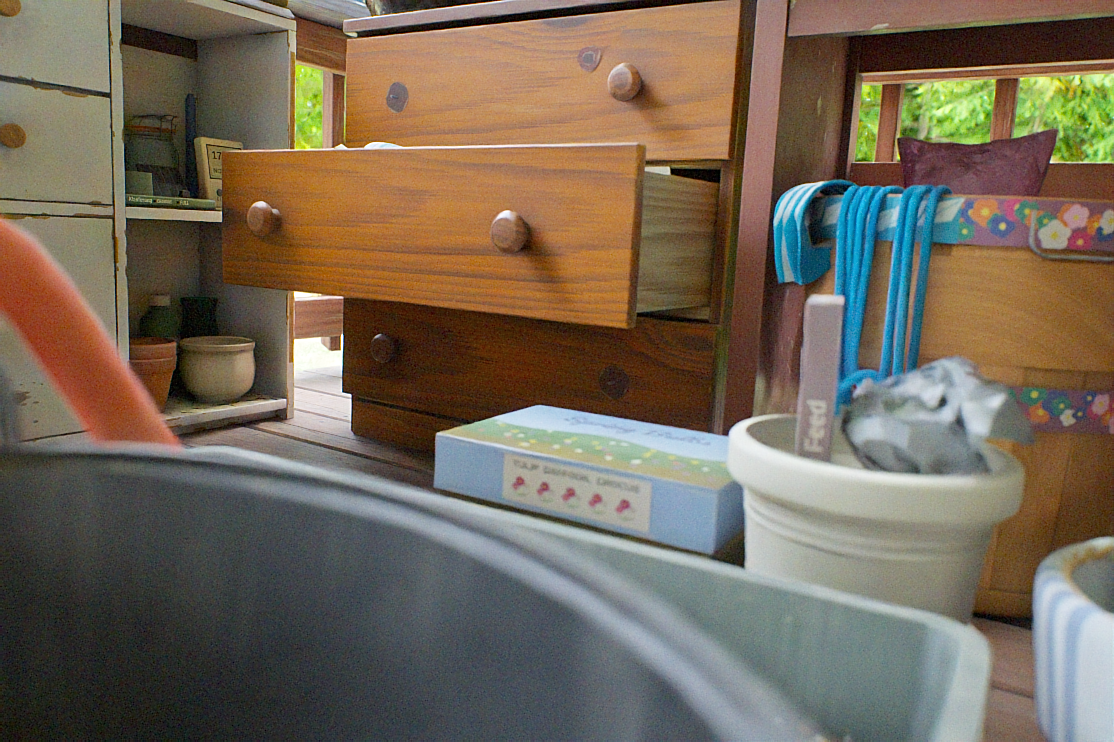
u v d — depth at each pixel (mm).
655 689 176
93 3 1165
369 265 1060
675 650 177
